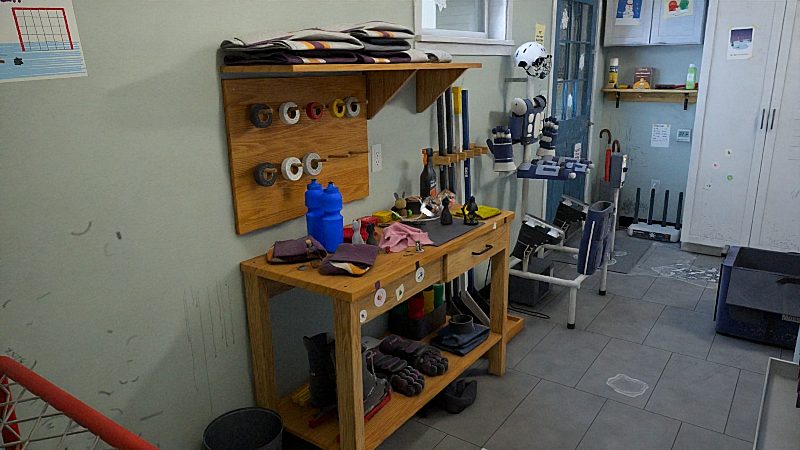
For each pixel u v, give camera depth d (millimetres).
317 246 1919
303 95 2041
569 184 4626
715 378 2686
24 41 1322
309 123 2085
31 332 1427
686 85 4487
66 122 1424
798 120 3834
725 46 3975
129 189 1583
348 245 1889
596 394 2569
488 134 3313
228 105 1785
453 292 3071
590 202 5146
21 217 1372
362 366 1901
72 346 1516
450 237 2164
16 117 1333
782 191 3978
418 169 2761
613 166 3446
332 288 1701
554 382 2670
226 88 1770
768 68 3858
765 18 3810
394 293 1896
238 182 1860
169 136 1659
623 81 4891
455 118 2915
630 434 2290
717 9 3952
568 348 2986
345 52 1793
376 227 2329
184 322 1793
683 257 4348
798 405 668
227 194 1858
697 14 4244
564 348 2986
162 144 1645
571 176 3124
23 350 1418
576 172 3249
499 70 3311
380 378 2054
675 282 3858
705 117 4145
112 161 1533
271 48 1626
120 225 1577
